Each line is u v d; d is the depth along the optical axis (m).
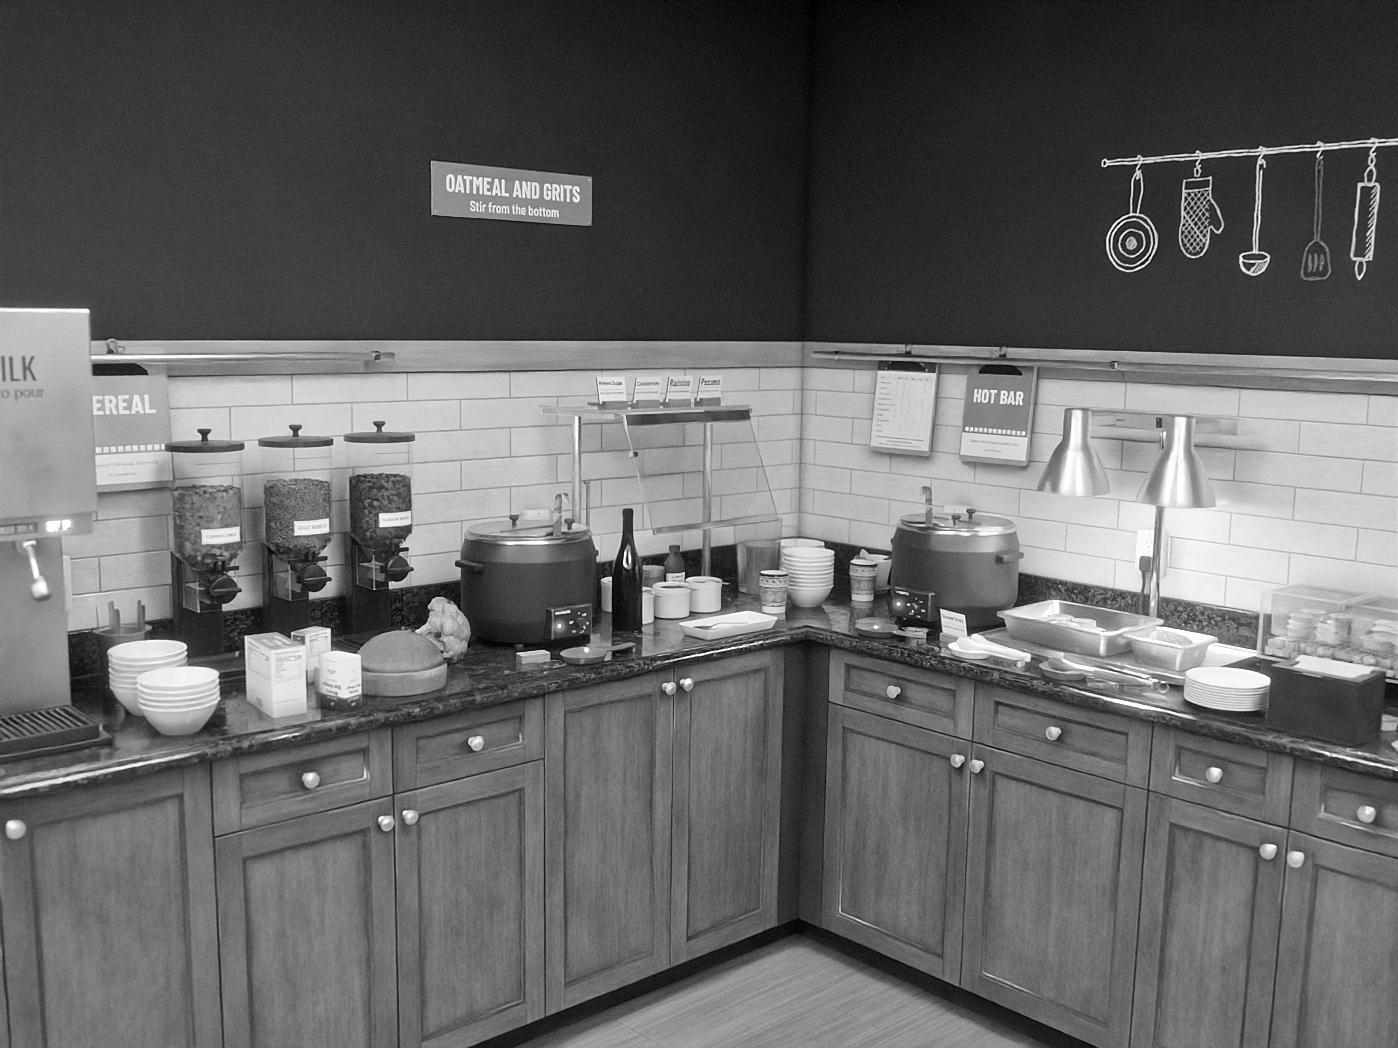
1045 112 3.659
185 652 2.725
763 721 3.554
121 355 2.892
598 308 3.811
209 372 3.073
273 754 2.632
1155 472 3.138
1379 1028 2.598
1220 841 2.811
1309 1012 2.699
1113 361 3.504
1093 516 3.652
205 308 3.070
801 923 3.851
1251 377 3.287
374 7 3.255
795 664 3.606
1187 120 3.368
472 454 3.582
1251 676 2.892
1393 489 3.078
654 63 3.841
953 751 3.292
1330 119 3.114
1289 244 3.210
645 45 3.812
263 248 3.144
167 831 2.514
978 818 3.254
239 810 2.597
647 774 3.303
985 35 3.774
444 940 2.960
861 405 4.211
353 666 2.742
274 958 2.691
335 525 3.341
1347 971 2.636
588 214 3.746
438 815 2.913
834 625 3.600
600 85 3.726
